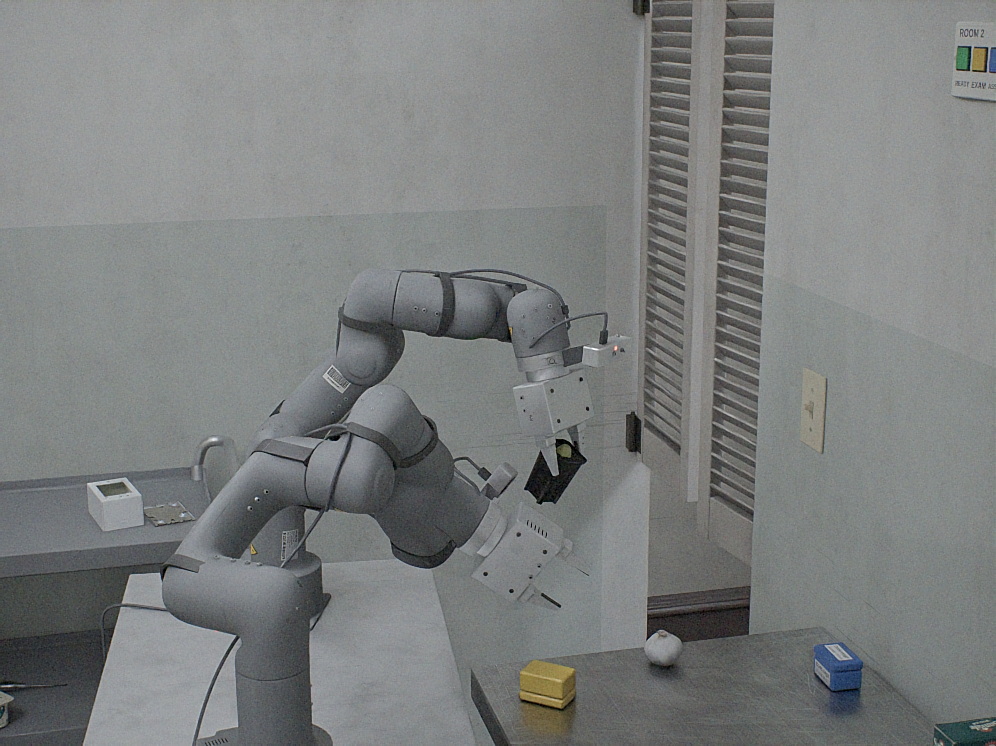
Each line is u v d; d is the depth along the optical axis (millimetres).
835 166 1993
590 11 2908
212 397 2902
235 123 2786
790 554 2218
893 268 1857
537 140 2944
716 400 2596
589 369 3092
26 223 2734
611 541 3202
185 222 2807
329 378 2114
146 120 2744
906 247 1822
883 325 1892
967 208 1682
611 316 3075
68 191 2739
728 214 2481
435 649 1986
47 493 2791
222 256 2840
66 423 2842
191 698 1848
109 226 2773
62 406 2832
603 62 2939
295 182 2842
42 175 2721
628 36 2940
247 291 2869
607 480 3164
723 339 2573
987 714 1709
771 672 1920
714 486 2620
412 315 1944
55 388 2820
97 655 2847
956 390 1730
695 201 2710
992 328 1648
